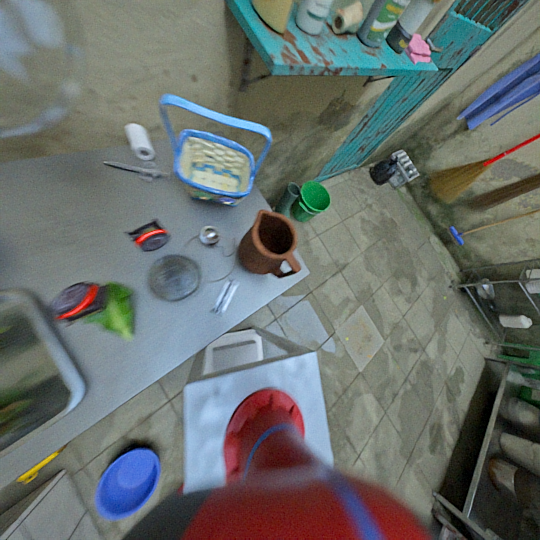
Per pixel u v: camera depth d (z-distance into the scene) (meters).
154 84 0.402
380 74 0.503
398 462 1.316
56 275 0.351
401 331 1.657
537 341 2.034
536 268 1.787
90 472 0.787
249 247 0.364
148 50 0.351
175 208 0.466
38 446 0.291
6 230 0.342
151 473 0.845
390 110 1.212
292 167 1.133
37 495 0.660
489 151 1.679
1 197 0.351
